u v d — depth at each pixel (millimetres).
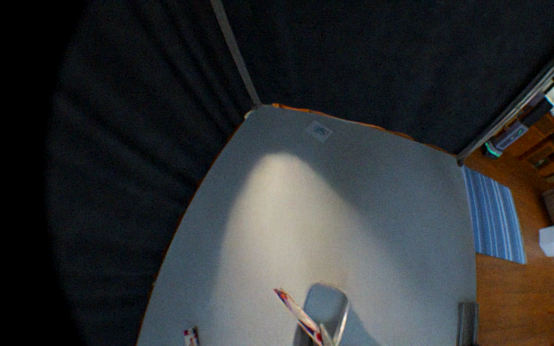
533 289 795
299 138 572
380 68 411
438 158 568
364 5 266
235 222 388
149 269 223
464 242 389
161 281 244
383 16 280
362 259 369
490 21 176
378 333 271
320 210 432
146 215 234
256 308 280
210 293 273
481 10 173
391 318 290
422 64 349
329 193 462
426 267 356
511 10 131
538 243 1079
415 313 293
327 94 555
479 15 183
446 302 300
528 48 162
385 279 342
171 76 238
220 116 482
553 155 1386
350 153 547
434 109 452
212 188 436
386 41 335
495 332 682
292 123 616
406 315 292
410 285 332
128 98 141
